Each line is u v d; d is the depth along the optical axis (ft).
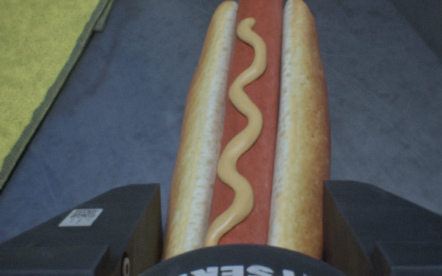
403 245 0.362
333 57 0.865
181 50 0.920
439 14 0.874
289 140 0.618
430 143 0.755
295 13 0.732
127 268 0.423
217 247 0.287
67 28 0.964
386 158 0.751
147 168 0.796
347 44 0.877
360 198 0.535
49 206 0.783
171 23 0.960
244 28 0.692
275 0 0.737
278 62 0.693
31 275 0.337
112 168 0.805
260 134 0.623
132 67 0.914
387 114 0.791
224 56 0.709
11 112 0.857
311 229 0.583
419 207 0.506
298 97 0.653
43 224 0.487
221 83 0.685
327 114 0.702
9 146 0.830
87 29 0.958
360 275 0.416
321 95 0.695
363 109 0.802
